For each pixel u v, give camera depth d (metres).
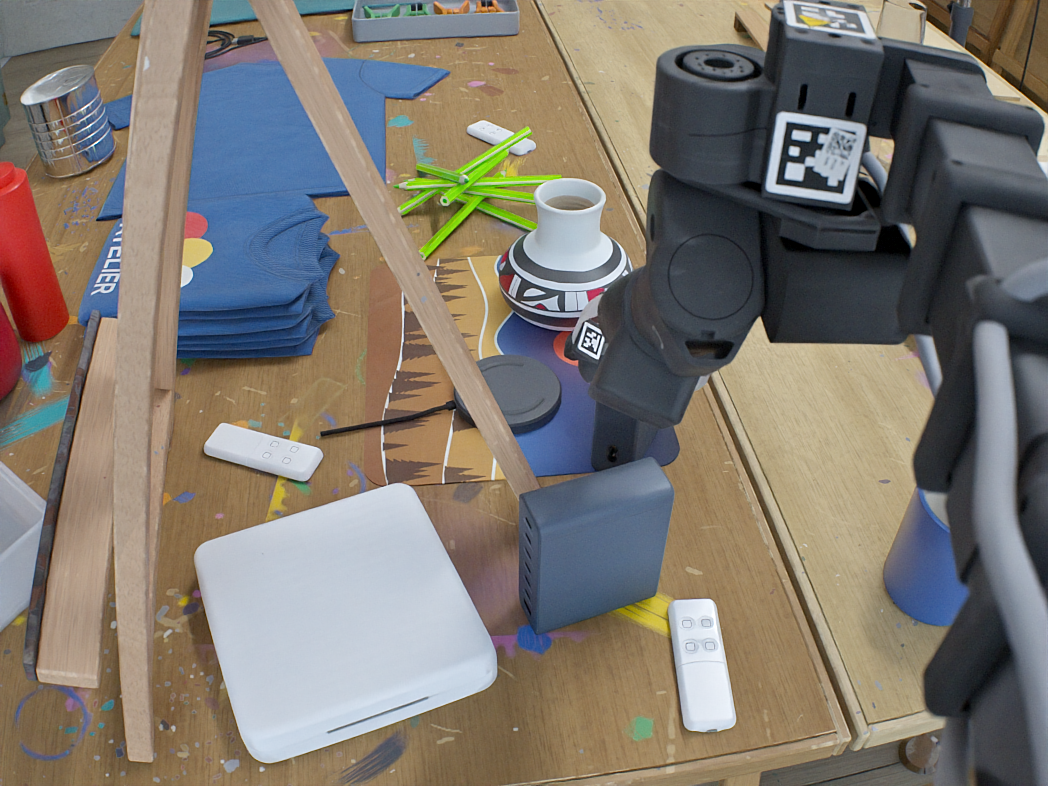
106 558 0.462
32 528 0.606
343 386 0.735
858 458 0.682
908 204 0.276
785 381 0.750
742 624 0.567
